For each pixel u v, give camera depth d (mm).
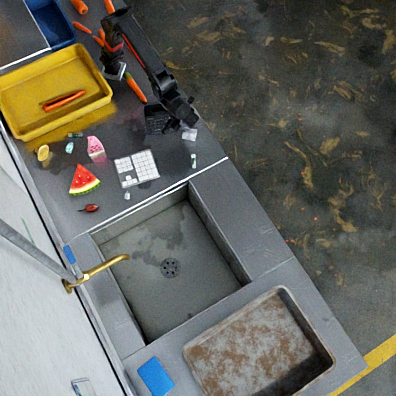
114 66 1696
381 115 2769
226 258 1670
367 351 2231
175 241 1714
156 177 1589
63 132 1653
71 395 739
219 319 1416
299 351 1384
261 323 1412
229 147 2644
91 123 1672
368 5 3113
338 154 2653
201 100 2763
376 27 3039
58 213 1532
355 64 2913
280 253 1506
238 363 1364
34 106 1686
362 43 2982
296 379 1353
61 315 984
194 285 1652
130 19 1326
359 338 2253
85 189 1548
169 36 2946
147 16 3004
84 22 1854
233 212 1556
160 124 1669
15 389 528
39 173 1586
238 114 2734
